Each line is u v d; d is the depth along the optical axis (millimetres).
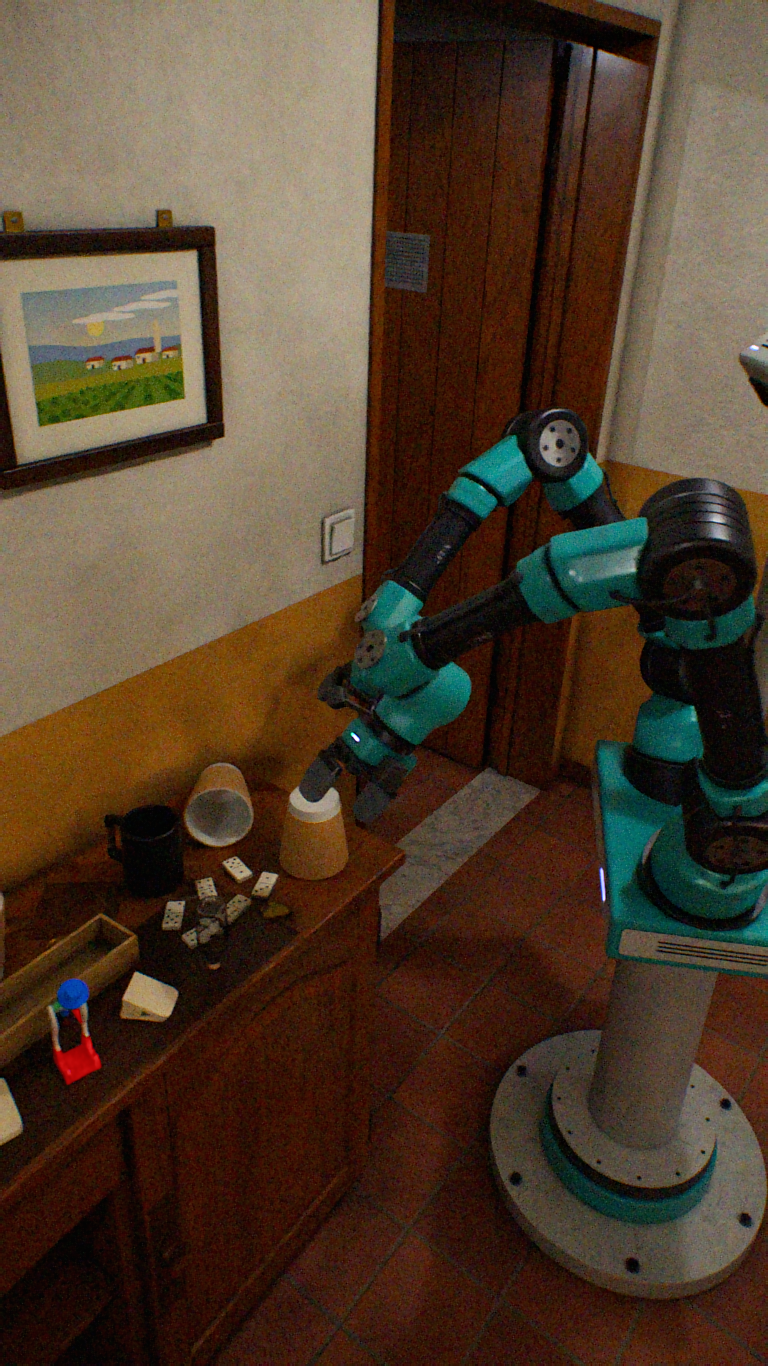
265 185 1339
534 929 2479
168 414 1313
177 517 1398
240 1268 1487
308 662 1776
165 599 1429
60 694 1326
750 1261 1765
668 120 2229
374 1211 1803
